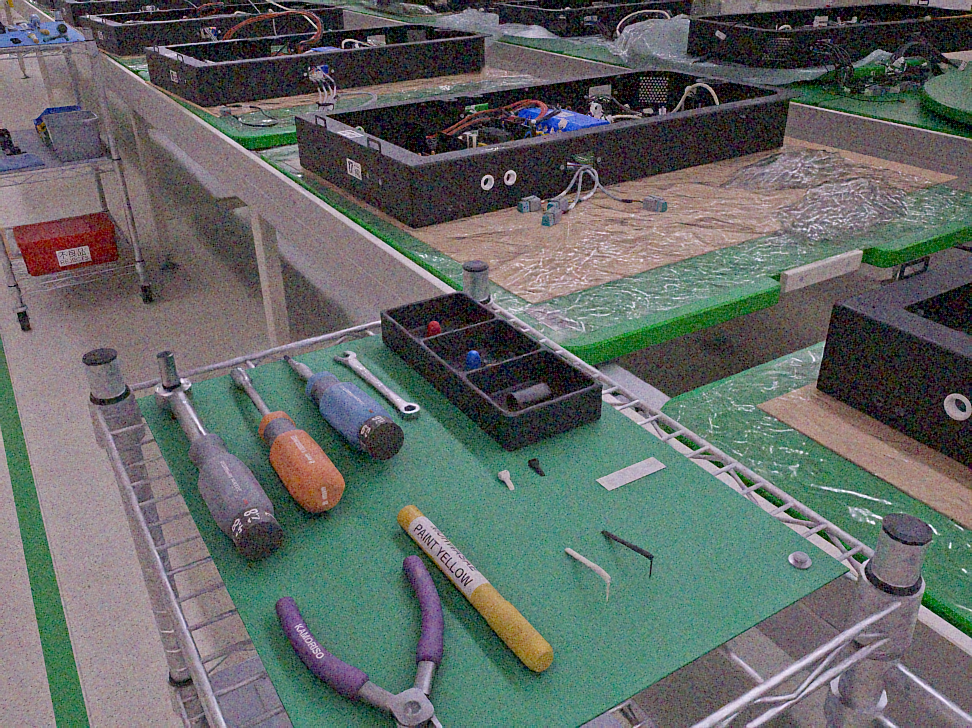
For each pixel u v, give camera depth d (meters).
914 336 0.740
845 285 3.094
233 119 2.027
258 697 0.790
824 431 0.784
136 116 3.004
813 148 1.710
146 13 3.352
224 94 2.150
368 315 2.908
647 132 1.491
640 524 0.514
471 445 0.593
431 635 0.419
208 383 0.677
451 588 0.467
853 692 0.507
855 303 0.798
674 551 0.492
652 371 2.532
